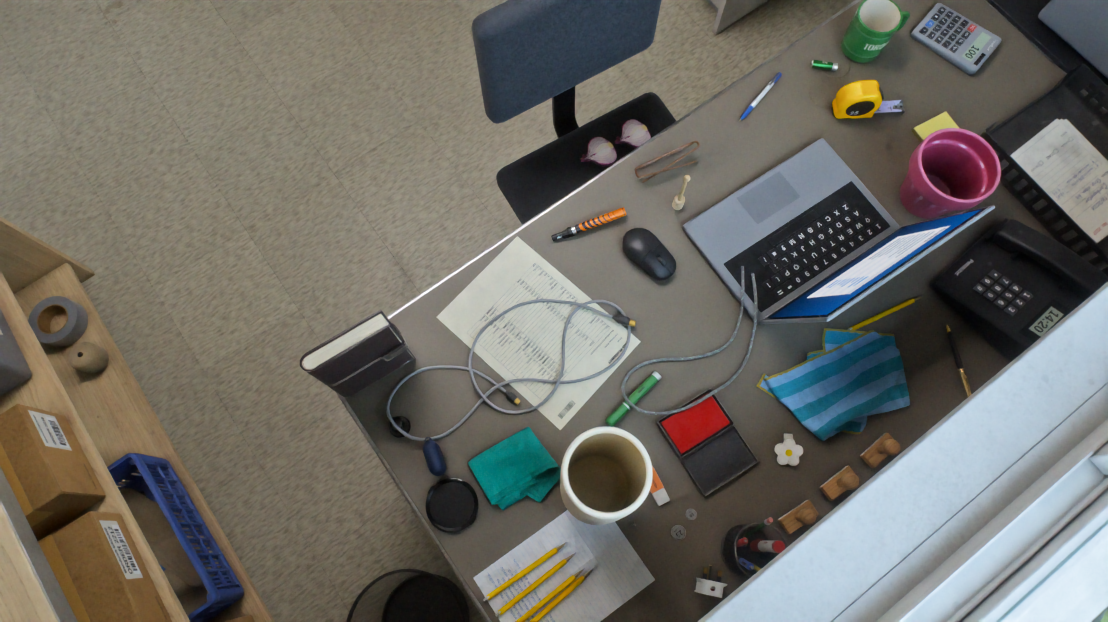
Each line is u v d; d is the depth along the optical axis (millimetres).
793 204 1351
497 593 1165
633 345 1290
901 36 1475
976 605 836
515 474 1212
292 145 2248
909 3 1498
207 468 1963
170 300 2104
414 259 2135
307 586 1873
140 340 2069
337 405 2010
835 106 1406
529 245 1348
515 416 1256
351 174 2217
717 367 1278
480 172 2216
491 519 1206
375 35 2364
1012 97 1432
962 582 844
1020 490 908
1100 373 951
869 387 1225
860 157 1396
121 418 1884
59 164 2236
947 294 1291
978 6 1495
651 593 1170
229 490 1945
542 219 1363
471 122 2267
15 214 2188
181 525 1686
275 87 2310
